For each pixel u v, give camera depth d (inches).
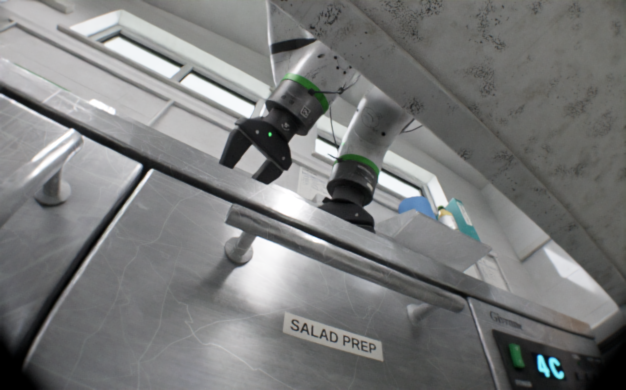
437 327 14.41
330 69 22.14
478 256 61.53
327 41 9.87
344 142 27.74
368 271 12.01
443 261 62.62
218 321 9.70
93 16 71.56
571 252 15.00
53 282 7.95
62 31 60.70
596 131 12.74
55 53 54.74
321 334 11.18
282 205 15.06
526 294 79.38
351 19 9.48
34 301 7.28
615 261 17.73
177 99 62.93
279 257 12.89
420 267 17.03
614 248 17.02
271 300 11.24
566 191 14.66
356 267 11.87
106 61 61.32
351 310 12.71
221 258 11.48
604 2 9.80
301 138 79.51
